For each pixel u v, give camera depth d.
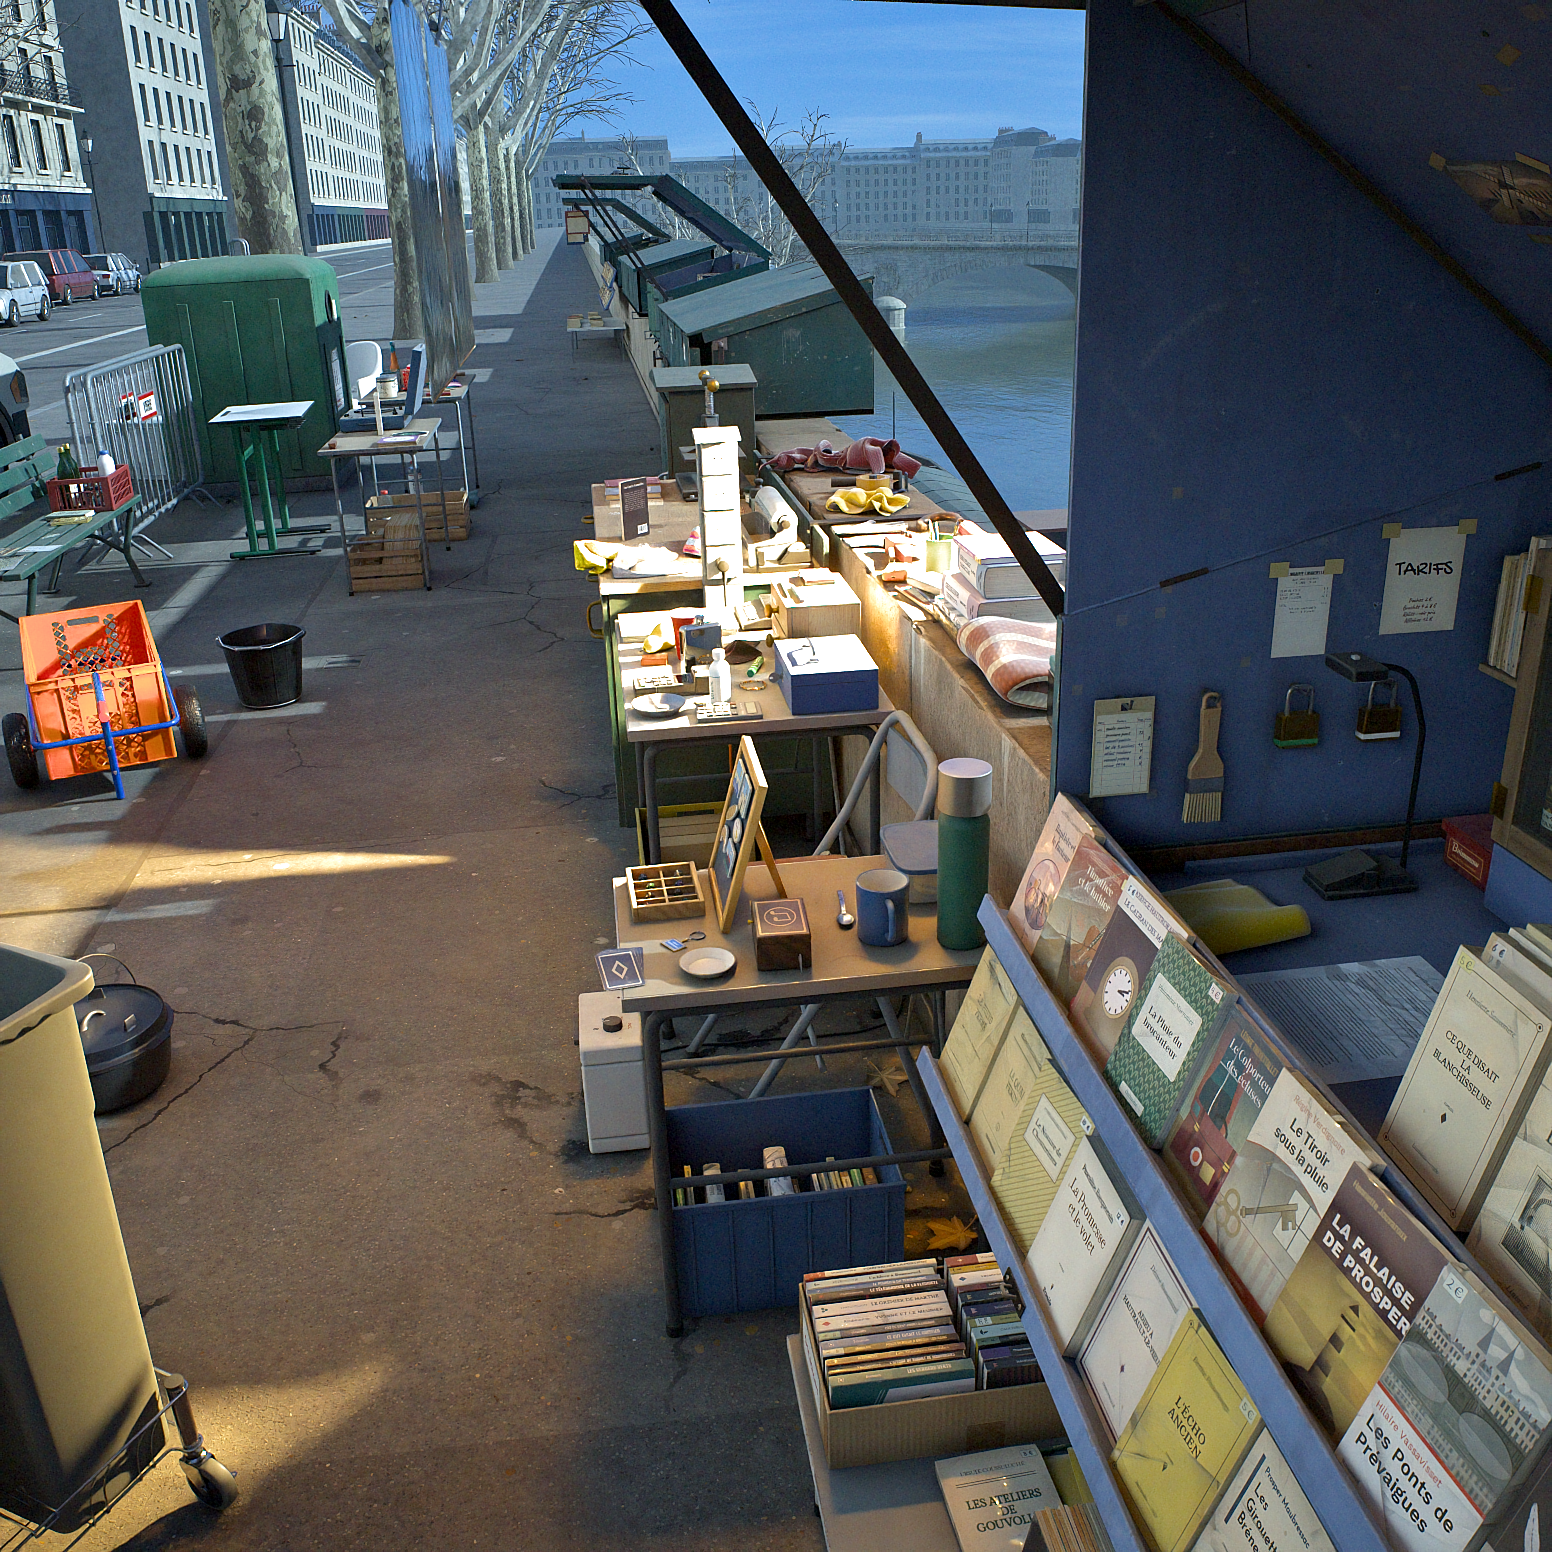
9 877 4.007
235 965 3.486
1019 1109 1.603
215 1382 2.209
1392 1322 0.973
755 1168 2.555
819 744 3.741
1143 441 1.576
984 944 2.123
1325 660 1.619
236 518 8.929
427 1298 2.380
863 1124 2.550
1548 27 0.998
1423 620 1.704
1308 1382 1.032
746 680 3.090
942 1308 1.771
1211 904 1.638
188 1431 1.936
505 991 3.331
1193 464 1.594
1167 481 1.597
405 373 8.487
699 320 5.994
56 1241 1.705
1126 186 1.472
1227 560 1.642
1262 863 1.747
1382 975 1.505
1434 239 1.520
